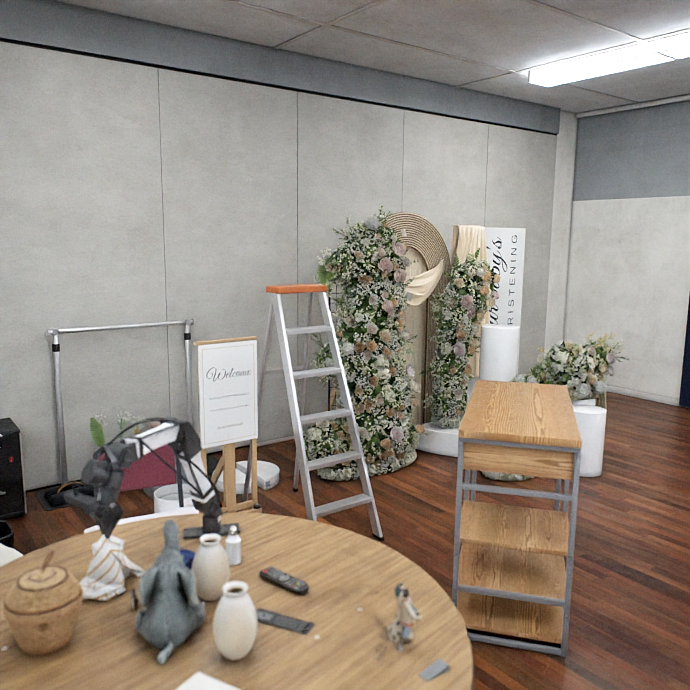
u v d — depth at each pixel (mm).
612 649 2850
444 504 4395
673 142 6874
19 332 4363
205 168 4995
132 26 4513
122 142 4598
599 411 4920
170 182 4845
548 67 5627
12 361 4361
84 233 4527
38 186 4312
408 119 6143
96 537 2252
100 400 4752
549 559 3128
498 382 3670
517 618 2967
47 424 4552
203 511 2247
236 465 4951
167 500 3578
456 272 5378
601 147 7536
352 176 5841
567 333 8127
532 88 6481
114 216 4634
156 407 5020
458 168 6627
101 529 1931
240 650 1585
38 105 4247
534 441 2673
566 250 7970
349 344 4733
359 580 2007
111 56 4460
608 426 6282
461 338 5328
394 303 4896
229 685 1524
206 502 2226
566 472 2694
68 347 4566
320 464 3716
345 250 4760
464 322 5363
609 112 7376
